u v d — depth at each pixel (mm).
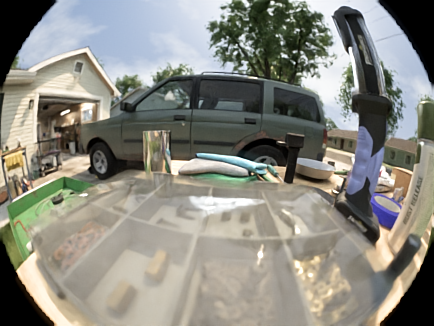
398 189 120
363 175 100
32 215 149
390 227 74
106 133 1649
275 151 1683
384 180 188
